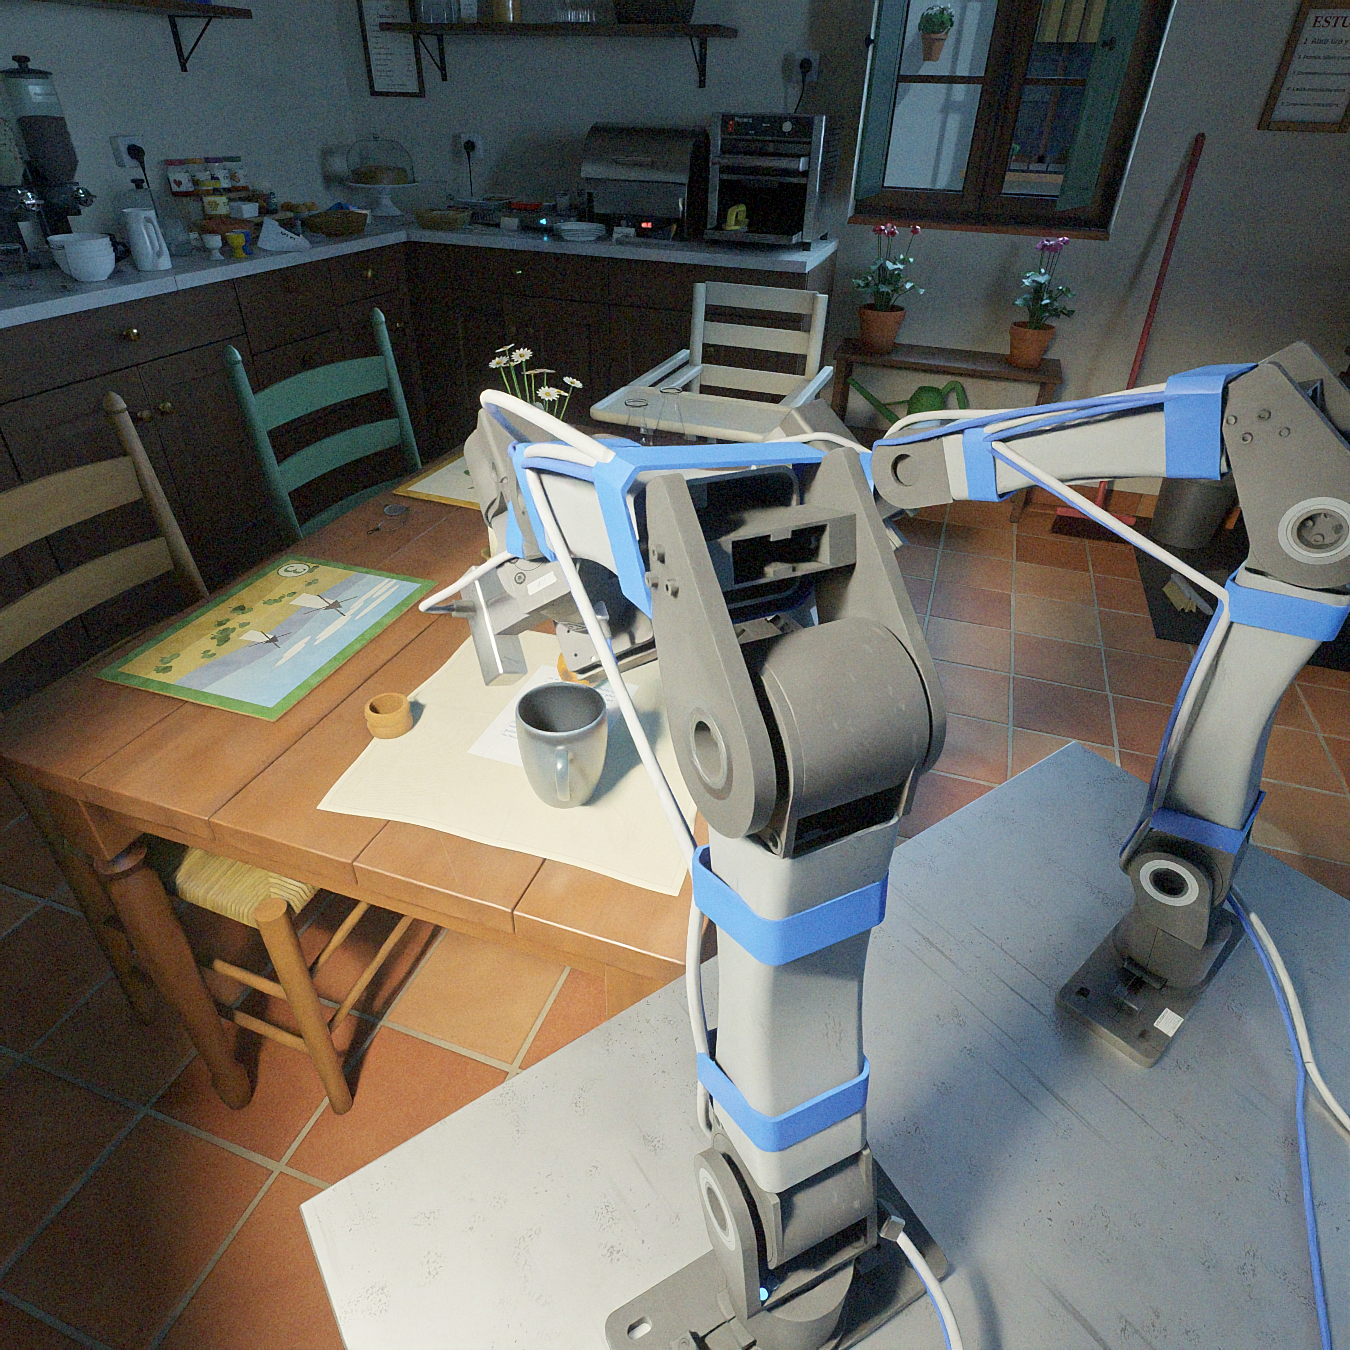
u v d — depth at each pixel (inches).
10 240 91.61
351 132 139.00
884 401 134.88
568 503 15.81
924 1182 21.06
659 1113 22.33
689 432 66.08
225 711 36.78
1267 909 28.57
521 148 132.48
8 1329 42.68
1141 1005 24.53
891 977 25.98
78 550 85.27
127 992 54.27
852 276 126.85
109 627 90.33
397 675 39.35
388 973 60.40
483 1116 22.16
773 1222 15.13
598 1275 19.24
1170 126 106.08
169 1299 43.90
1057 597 109.25
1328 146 102.39
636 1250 19.67
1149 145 107.69
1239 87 102.17
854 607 12.44
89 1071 53.89
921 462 23.86
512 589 21.77
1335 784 79.98
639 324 118.49
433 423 138.17
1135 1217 20.52
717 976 25.86
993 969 26.31
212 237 94.96
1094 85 100.51
